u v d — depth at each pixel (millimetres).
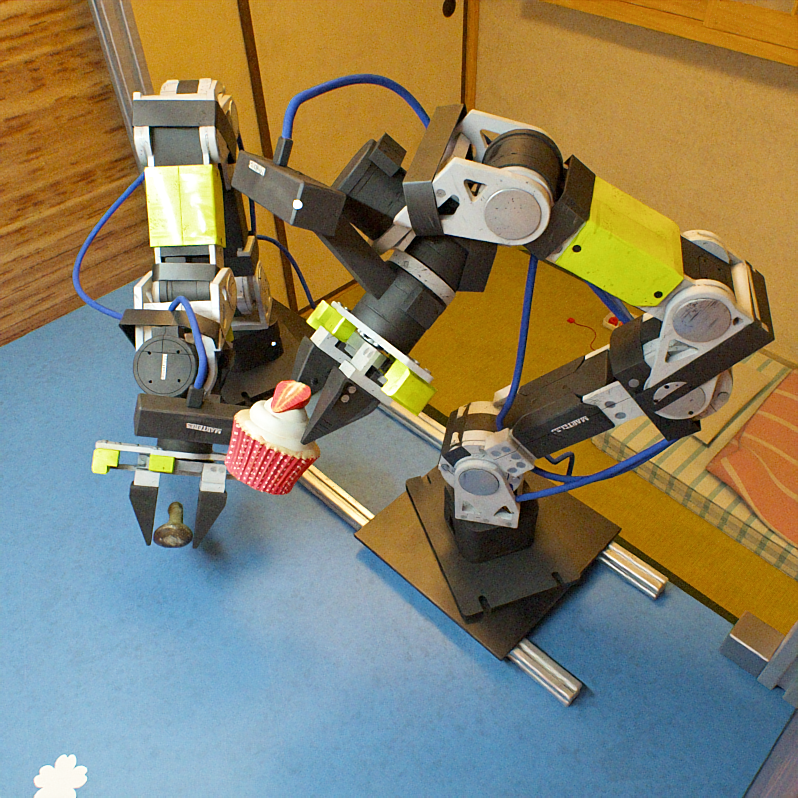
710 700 671
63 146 993
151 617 749
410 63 2225
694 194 2086
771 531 1686
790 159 1842
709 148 1983
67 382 1009
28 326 1085
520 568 737
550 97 2274
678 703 670
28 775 642
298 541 810
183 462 714
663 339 509
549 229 478
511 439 628
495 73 2382
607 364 591
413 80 2269
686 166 2060
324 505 844
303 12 1876
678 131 2023
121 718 676
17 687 700
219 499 715
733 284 519
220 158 709
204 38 1753
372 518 798
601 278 493
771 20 1627
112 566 794
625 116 2119
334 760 644
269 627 737
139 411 572
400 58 2186
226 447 913
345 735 659
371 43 2081
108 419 955
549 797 617
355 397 509
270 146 2013
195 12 1706
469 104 2490
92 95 987
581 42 2099
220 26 1766
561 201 464
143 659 717
